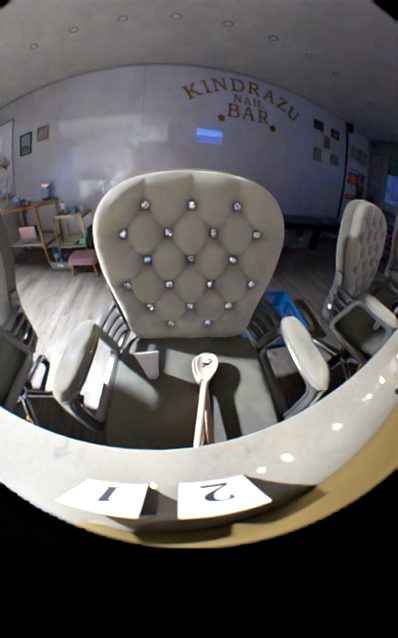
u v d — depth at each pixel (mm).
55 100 1319
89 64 1090
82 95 1399
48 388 537
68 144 1647
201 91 1655
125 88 1491
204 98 1703
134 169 1965
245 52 1063
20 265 1619
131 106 1618
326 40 433
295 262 1997
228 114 1830
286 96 1747
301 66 1019
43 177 1736
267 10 362
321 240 2717
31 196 1788
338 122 1952
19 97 1059
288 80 1433
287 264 1952
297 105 1816
